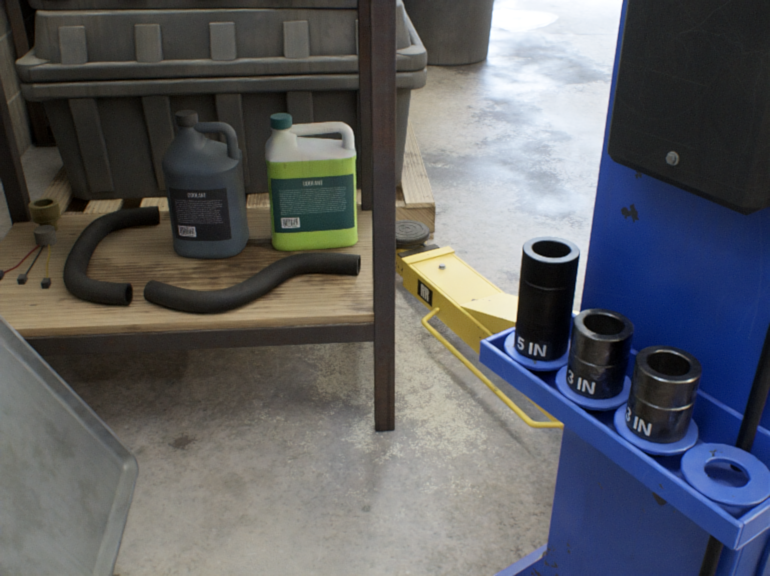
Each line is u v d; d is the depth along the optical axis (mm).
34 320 1518
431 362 1880
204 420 1704
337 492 1525
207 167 1621
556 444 1639
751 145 660
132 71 2122
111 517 1463
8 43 2887
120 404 1749
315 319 1533
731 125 670
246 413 1723
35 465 1347
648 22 708
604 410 858
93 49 2127
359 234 1820
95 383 1812
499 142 3098
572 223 2501
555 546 1152
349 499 1510
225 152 1685
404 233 2101
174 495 1518
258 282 1563
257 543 1420
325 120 2280
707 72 674
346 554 1399
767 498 745
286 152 1643
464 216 2543
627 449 803
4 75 2841
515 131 3202
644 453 831
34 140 3110
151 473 1568
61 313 1539
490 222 2507
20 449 1332
